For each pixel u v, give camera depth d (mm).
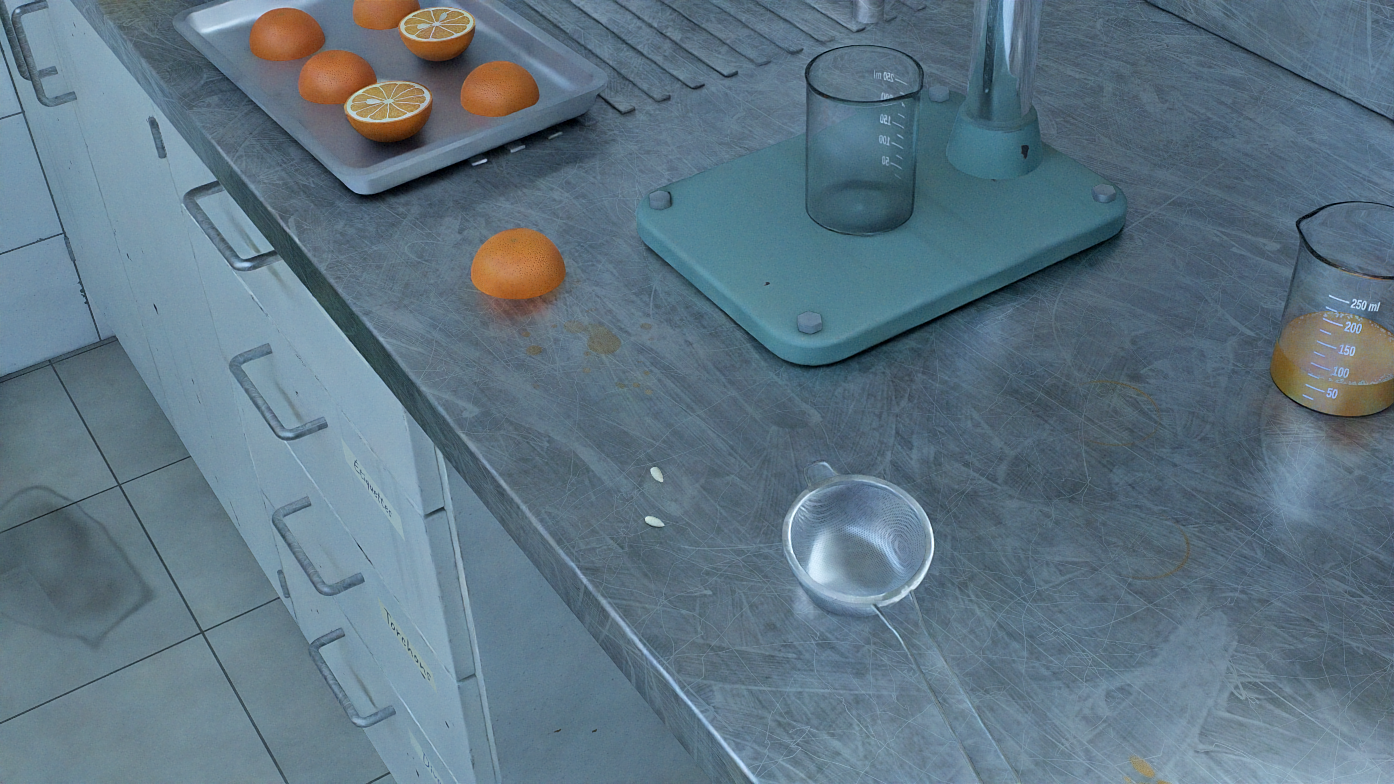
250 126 1156
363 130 1095
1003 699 727
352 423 1227
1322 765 693
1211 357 913
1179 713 718
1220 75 1165
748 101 1159
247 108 1177
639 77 1187
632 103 1163
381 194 1078
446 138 1078
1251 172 1063
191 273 1571
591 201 1063
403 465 1132
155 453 2256
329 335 1175
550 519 828
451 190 1079
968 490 835
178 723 1879
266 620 2002
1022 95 1010
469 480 900
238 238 1319
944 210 1007
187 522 2145
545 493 844
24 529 2145
